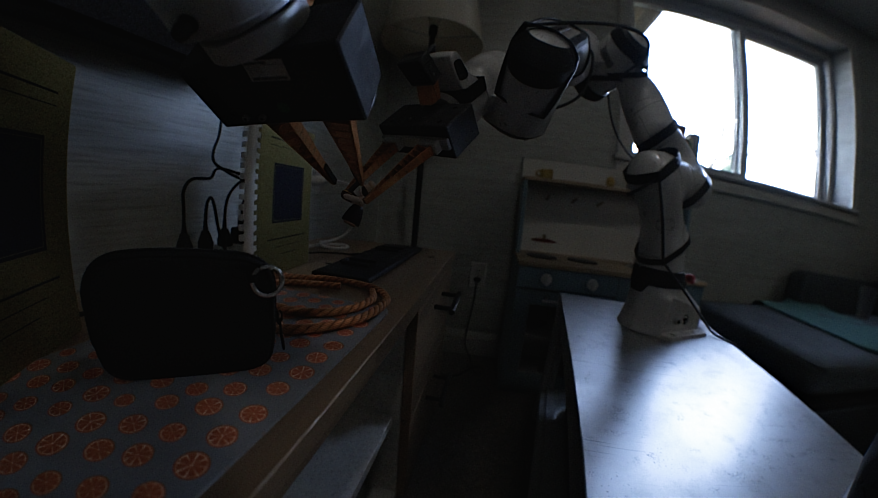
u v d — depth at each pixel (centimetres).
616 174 113.2
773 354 55.8
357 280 44.3
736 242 107.4
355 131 24.4
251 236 38.2
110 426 10.9
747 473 18.7
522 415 95.2
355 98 17.6
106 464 8.8
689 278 56.1
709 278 112.5
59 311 16.1
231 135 51.7
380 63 115.2
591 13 106.4
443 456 75.5
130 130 31.6
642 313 57.4
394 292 43.7
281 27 13.3
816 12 74.7
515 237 125.0
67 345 16.2
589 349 49.2
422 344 53.2
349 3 15.0
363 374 23.9
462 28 110.4
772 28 93.5
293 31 14.1
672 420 29.0
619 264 108.7
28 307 12.6
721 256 110.0
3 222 10.4
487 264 132.1
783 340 56.1
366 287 43.3
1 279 10.3
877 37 61.7
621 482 21.2
